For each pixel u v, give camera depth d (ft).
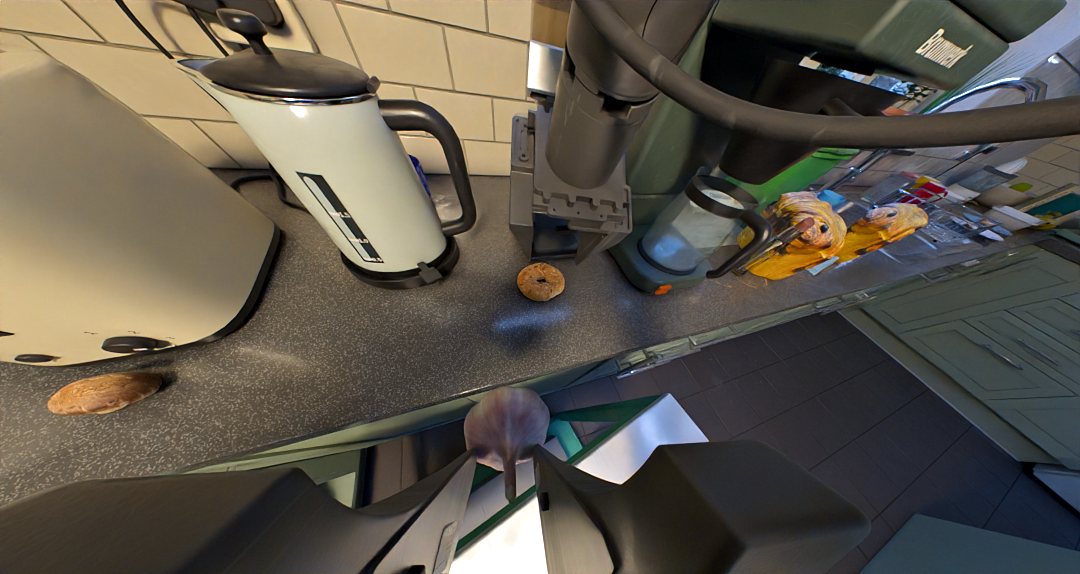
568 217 0.497
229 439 0.647
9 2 0.775
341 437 1.455
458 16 1.065
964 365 4.757
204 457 0.618
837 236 1.261
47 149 0.501
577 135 0.371
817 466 3.770
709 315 1.288
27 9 0.793
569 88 0.324
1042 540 3.695
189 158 0.785
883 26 0.425
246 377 0.740
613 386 3.976
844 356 5.421
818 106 0.608
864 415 4.528
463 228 1.057
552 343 1.009
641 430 0.890
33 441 0.582
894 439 4.324
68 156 0.526
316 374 0.780
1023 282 4.081
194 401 0.683
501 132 1.541
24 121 0.485
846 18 0.455
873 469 3.906
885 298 5.515
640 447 0.853
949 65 0.542
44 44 0.854
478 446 0.366
